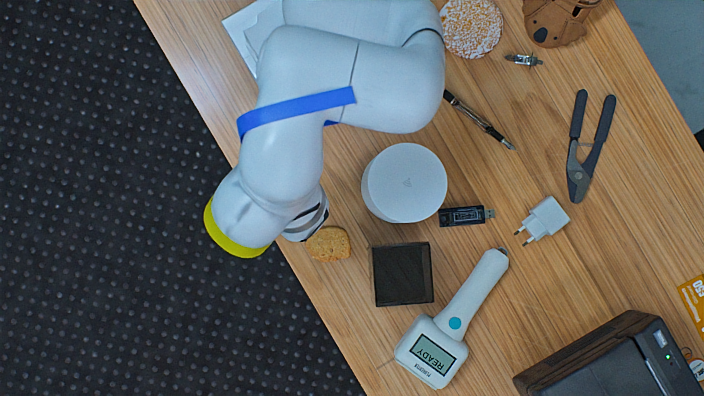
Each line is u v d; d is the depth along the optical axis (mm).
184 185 2299
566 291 1393
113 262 2285
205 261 2297
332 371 2306
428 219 1385
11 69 2284
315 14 1087
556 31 1367
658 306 1399
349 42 923
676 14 2376
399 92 912
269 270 2304
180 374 2286
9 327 2268
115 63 2297
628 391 1248
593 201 1398
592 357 1258
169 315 2289
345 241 1372
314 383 2302
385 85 910
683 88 2372
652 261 1401
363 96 912
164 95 2301
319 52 910
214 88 1373
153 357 2284
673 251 1403
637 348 1270
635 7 2371
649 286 1400
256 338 2298
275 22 1289
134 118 2297
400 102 914
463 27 1379
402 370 1377
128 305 2284
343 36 932
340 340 1374
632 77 1406
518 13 1400
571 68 1402
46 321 2273
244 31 1286
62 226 2281
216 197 1045
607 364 1247
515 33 1399
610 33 1406
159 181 2296
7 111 2281
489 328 1385
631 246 1400
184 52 1372
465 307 1346
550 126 1398
